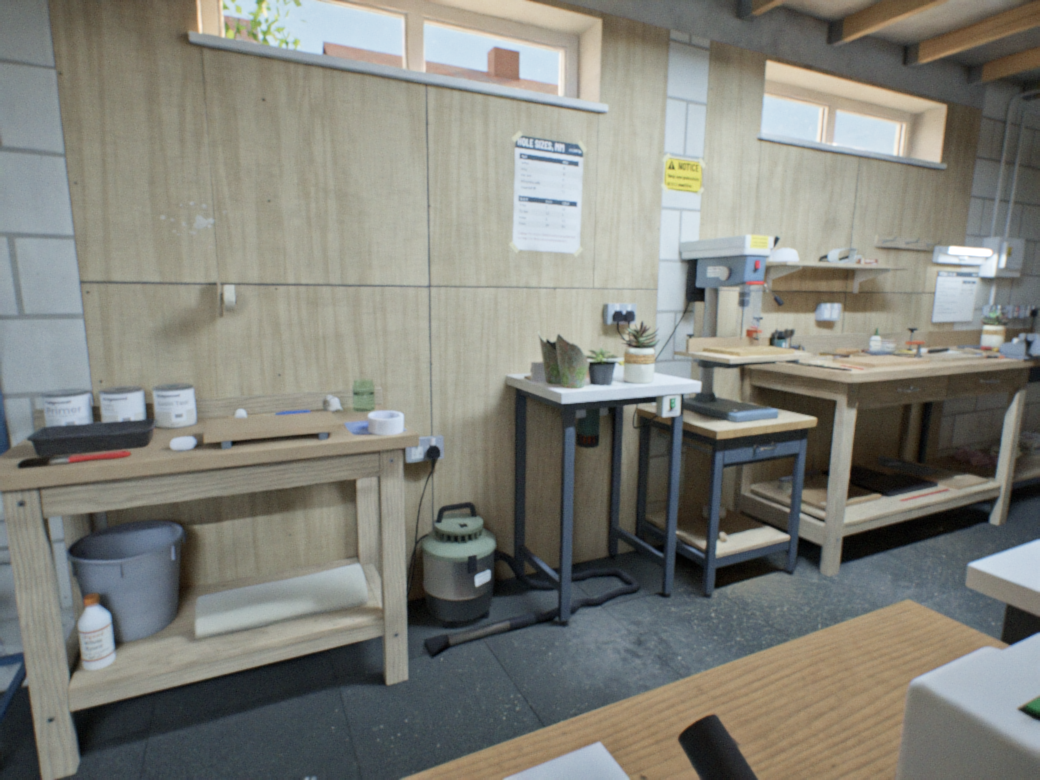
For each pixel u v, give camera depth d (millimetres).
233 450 1489
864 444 3401
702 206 2620
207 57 1734
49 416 1587
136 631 1630
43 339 1669
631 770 442
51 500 1360
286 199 1885
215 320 1850
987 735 287
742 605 2283
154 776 1457
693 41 2465
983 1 2560
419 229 2086
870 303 3231
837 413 2435
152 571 1623
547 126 2238
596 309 2461
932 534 2979
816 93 3042
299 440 1594
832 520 2488
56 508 1367
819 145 2841
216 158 1783
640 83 2385
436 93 2039
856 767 447
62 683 1420
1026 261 3857
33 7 1551
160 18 1672
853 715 503
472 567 2049
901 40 2960
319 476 1620
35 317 1654
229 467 1516
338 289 1998
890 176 3139
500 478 2384
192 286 1809
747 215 2744
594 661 1927
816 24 2747
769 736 478
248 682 1808
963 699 305
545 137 2242
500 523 2417
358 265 2014
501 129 2161
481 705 1718
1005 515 3118
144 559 1598
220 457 1459
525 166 2222
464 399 2262
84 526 1740
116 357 1751
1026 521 3164
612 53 2310
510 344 2311
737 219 2721
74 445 1436
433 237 2112
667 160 2499
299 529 2064
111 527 1764
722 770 248
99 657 1505
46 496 1355
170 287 1784
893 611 669
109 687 1477
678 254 2606
